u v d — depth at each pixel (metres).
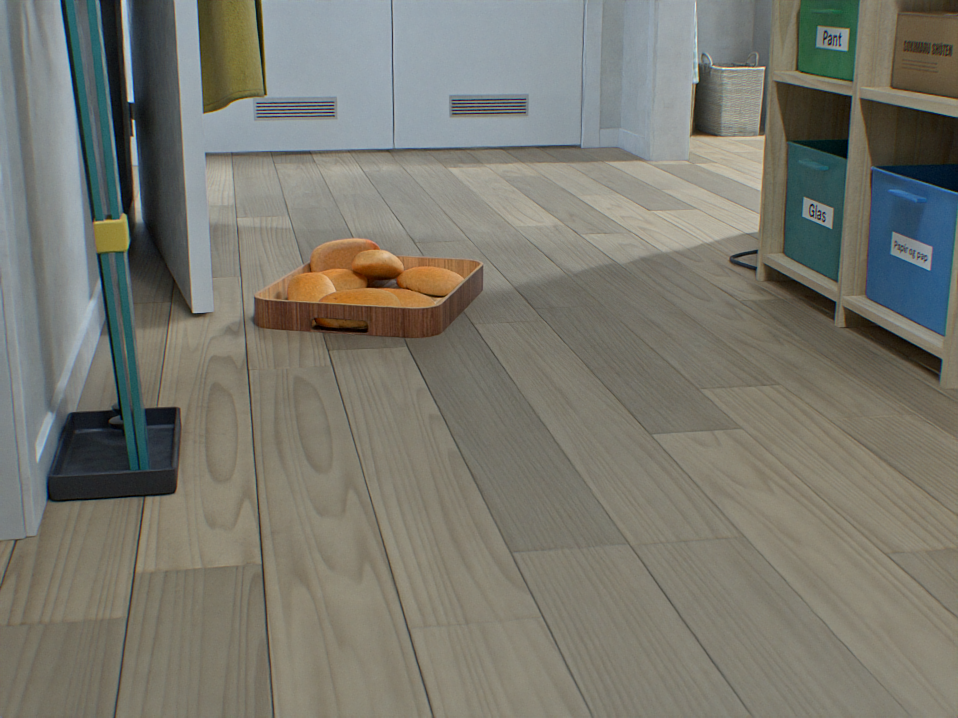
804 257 2.746
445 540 1.579
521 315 2.602
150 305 2.671
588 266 3.032
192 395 2.111
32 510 1.576
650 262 3.075
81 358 2.136
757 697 1.240
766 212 2.849
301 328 2.482
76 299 2.213
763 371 2.249
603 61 4.964
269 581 1.472
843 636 1.354
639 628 1.369
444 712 1.214
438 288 2.701
